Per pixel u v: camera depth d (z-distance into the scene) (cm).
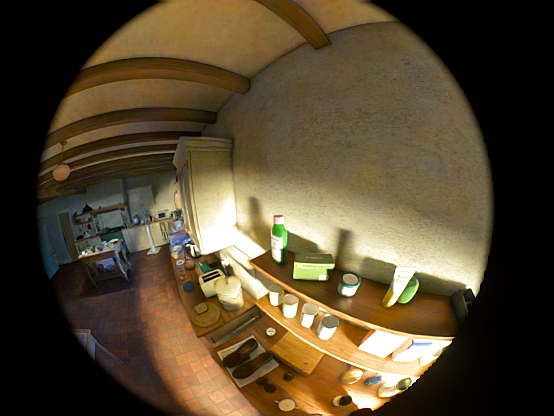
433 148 12.6
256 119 60.7
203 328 65.3
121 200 262.6
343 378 19.7
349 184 35.7
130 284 161.2
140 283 176.4
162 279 209.5
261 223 73.2
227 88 55.0
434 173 14.2
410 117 15.4
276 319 48.4
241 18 13.4
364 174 31.4
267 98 51.9
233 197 90.3
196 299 94.0
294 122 45.3
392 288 19.3
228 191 87.0
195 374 50.6
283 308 49.9
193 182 69.8
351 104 27.8
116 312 79.5
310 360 36.6
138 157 146.5
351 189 35.5
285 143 51.0
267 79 48.4
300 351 43.9
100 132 42.1
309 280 39.1
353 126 30.0
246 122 67.2
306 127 42.2
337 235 41.5
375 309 20.6
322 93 33.2
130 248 281.0
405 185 22.3
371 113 24.3
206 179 75.2
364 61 16.9
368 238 33.0
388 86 16.2
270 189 63.0
